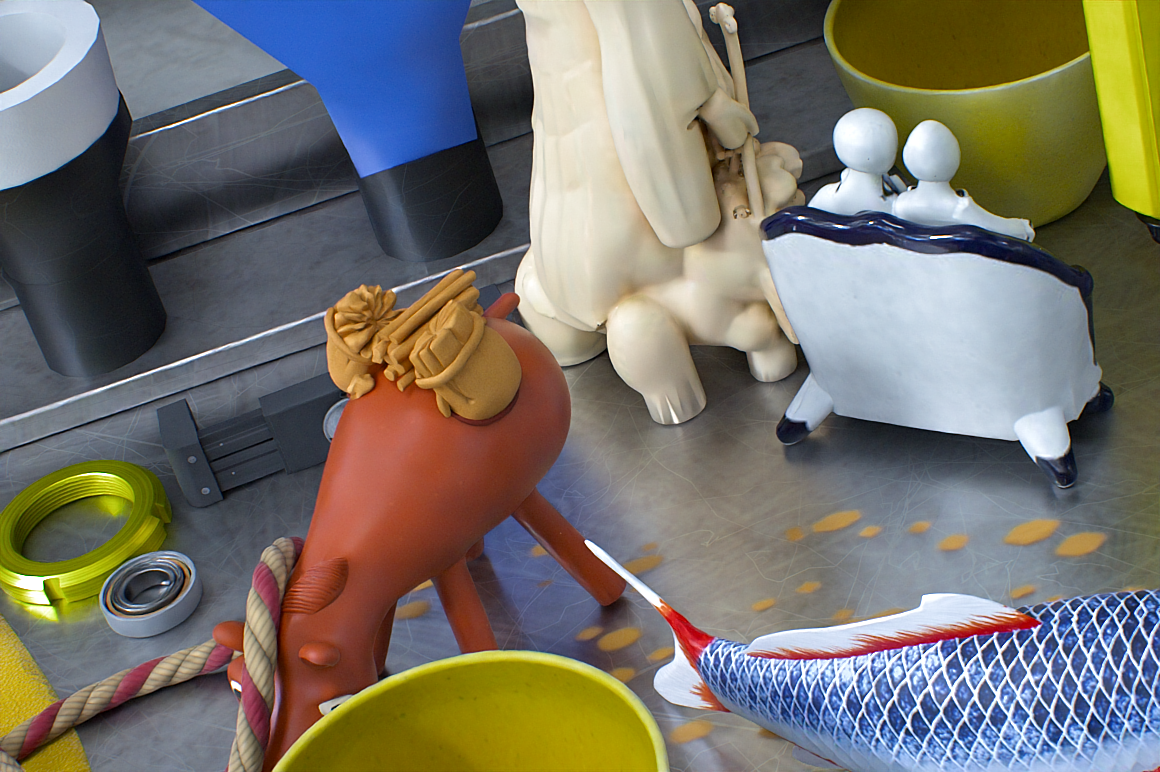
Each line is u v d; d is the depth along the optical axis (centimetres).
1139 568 73.3
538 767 67.3
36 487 86.8
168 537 84.7
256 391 89.7
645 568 78.2
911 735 64.5
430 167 88.8
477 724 67.1
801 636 66.5
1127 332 81.2
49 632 82.5
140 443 89.0
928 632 64.2
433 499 71.2
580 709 65.8
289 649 69.7
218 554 83.5
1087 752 62.3
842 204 75.9
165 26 98.6
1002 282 73.1
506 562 79.9
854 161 74.6
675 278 81.1
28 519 86.4
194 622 81.2
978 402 76.6
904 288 74.5
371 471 71.3
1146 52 72.7
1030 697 62.4
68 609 83.1
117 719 78.6
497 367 71.4
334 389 84.4
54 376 91.1
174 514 85.6
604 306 81.5
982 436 77.6
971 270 73.0
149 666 78.7
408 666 77.4
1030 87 80.2
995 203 84.5
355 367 72.8
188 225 97.0
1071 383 76.4
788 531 77.9
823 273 75.6
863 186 75.2
